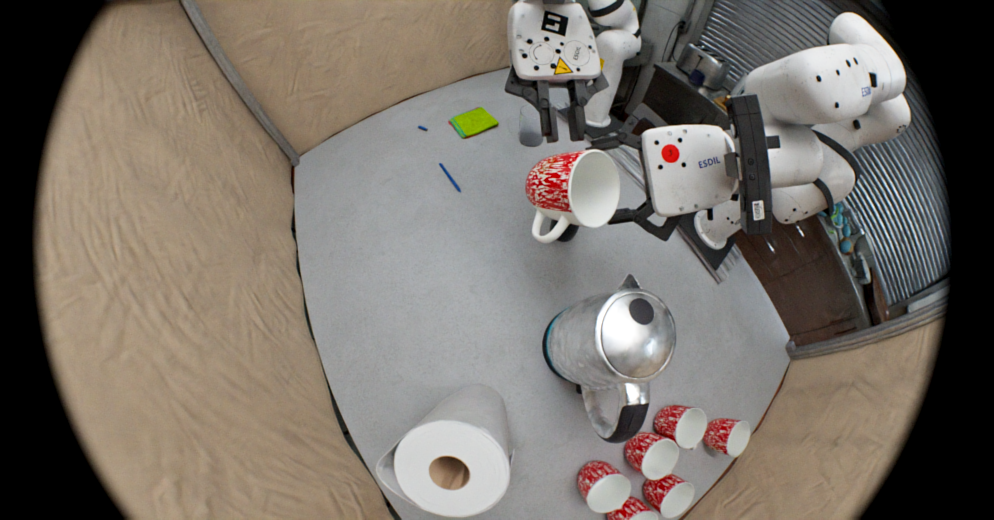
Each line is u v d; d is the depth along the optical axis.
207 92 0.278
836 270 0.421
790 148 0.116
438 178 0.659
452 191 0.635
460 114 0.787
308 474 0.215
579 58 0.201
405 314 0.494
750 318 0.425
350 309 0.500
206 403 0.131
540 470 0.339
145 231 0.116
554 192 0.235
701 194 0.194
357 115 0.812
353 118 0.809
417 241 0.572
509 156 0.686
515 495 0.315
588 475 0.288
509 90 0.230
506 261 0.541
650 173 0.218
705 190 0.191
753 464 0.205
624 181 0.635
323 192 0.668
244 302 0.306
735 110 0.116
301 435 0.265
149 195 0.126
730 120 0.130
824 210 0.180
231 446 0.130
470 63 0.891
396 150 0.727
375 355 0.453
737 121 0.118
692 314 0.455
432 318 0.489
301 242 0.588
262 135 0.567
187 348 0.142
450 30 0.713
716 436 0.275
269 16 0.324
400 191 0.645
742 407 0.324
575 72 0.209
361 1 0.464
